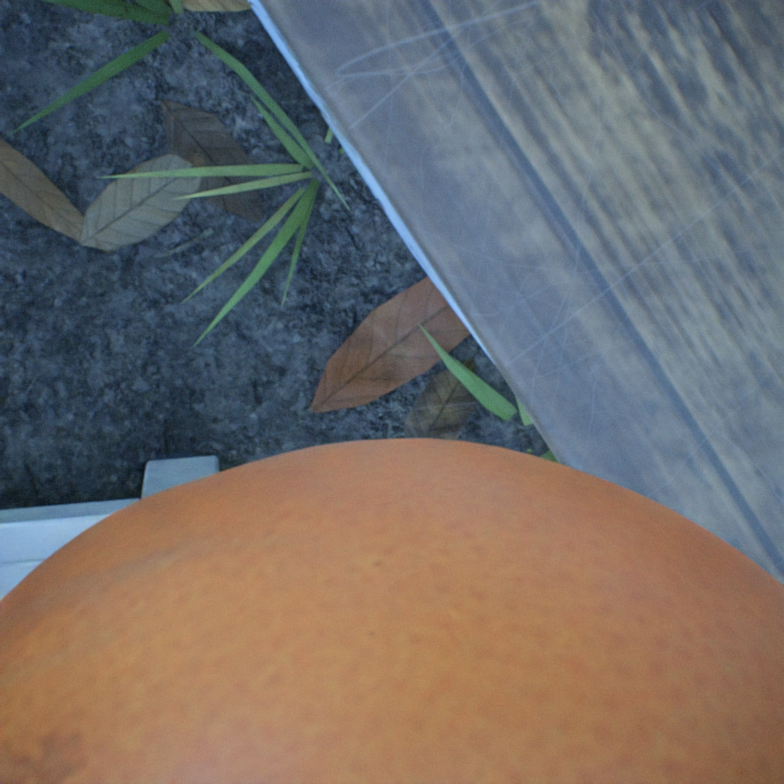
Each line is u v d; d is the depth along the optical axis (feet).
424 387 4.144
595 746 0.294
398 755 0.292
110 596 0.323
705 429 1.289
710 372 1.283
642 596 0.310
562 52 1.248
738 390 1.286
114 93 4.017
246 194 4.058
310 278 4.096
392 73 1.243
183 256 4.073
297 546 0.314
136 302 4.080
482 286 1.266
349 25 1.237
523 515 0.318
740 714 0.306
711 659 0.308
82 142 4.027
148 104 4.024
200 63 4.019
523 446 4.175
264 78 4.032
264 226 3.935
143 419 4.115
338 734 0.294
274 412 4.131
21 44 3.992
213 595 0.312
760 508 1.299
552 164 1.258
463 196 1.257
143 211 4.047
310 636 0.302
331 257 4.092
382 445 0.341
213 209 4.063
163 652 0.310
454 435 4.155
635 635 0.305
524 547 0.312
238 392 4.120
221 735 0.298
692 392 1.285
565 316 1.272
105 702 0.309
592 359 1.277
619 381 1.280
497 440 4.170
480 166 1.255
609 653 0.302
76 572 0.333
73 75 4.007
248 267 4.084
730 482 1.295
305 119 4.049
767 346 1.283
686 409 1.286
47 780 0.307
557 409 1.280
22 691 0.319
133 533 0.335
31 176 4.024
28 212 4.034
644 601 0.310
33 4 3.982
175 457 4.068
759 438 1.292
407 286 4.111
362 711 0.295
